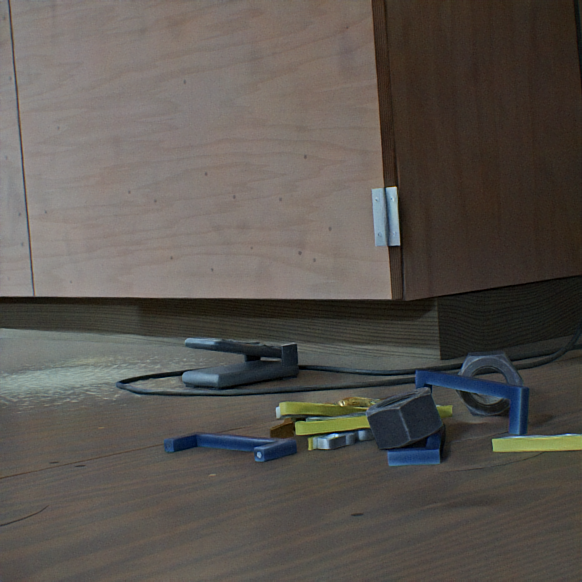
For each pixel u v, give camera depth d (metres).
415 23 1.465
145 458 1.037
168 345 1.872
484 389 1.041
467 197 1.519
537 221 1.599
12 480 0.988
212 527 0.799
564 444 0.947
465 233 1.518
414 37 1.464
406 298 1.458
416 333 1.521
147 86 1.730
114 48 1.776
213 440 1.057
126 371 1.612
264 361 1.471
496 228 1.551
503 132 1.559
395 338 1.546
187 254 1.703
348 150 1.472
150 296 1.771
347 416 1.047
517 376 1.109
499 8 1.553
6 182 2.013
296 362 1.439
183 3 1.659
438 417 0.987
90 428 1.202
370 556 0.710
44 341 2.081
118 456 1.054
